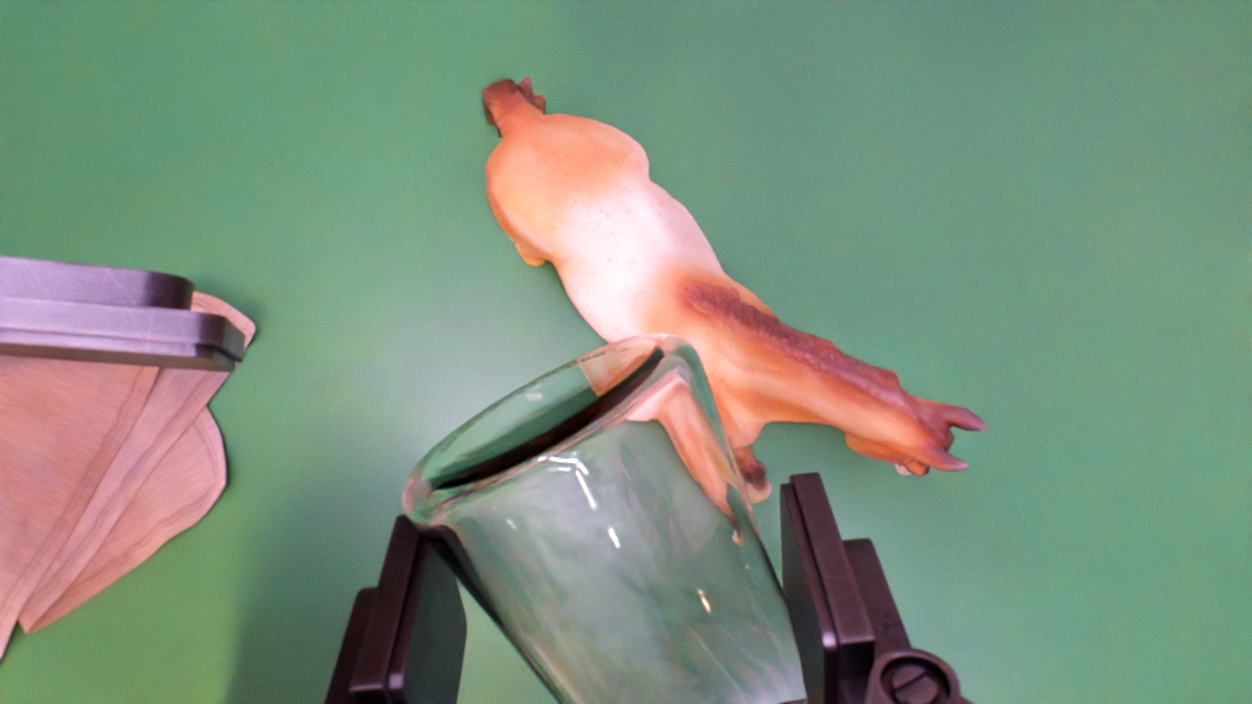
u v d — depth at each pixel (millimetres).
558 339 414
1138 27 438
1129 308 405
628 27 451
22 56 463
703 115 438
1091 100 430
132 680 387
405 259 427
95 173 445
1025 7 443
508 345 414
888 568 383
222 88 453
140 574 397
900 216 420
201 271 430
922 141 429
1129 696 367
